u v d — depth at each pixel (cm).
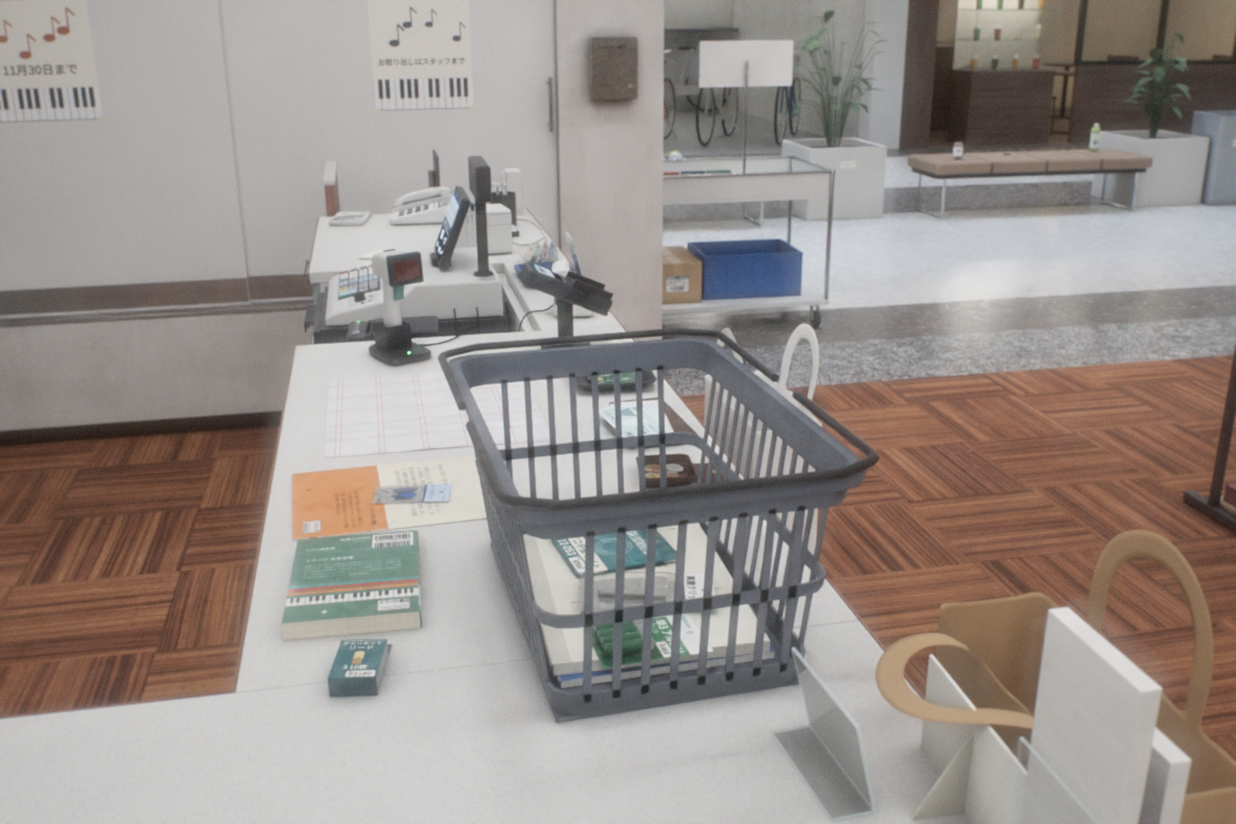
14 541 354.7
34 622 308.1
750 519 132.6
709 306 561.7
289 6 408.9
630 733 109.7
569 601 128.3
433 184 398.8
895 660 105.2
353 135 427.4
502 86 433.0
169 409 440.2
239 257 430.3
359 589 132.2
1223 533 356.2
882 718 111.7
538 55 432.2
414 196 366.0
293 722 111.5
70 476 403.3
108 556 345.0
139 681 281.3
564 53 429.1
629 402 194.6
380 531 151.6
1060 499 381.2
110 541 354.6
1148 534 103.7
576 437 147.6
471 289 263.5
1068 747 75.9
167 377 436.2
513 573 123.7
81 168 409.2
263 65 413.3
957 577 330.4
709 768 104.6
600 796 101.0
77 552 347.5
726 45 525.3
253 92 415.5
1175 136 941.7
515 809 99.4
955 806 98.1
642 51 434.8
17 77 395.6
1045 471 403.8
